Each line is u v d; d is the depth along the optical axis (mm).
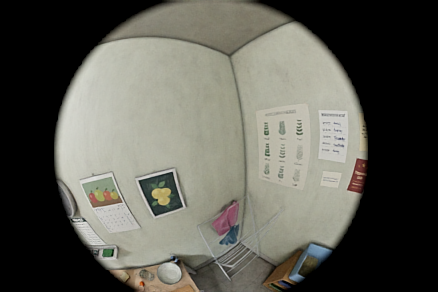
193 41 426
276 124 554
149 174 427
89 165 217
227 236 656
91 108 190
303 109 360
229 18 190
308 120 351
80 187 157
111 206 286
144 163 421
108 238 209
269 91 518
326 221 204
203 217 667
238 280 434
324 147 287
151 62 337
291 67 303
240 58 583
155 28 185
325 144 279
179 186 526
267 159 676
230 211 746
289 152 511
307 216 364
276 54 330
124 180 356
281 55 306
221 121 676
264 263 597
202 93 566
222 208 777
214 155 668
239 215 966
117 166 332
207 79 572
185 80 488
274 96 501
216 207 733
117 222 291
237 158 809
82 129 171
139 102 366
